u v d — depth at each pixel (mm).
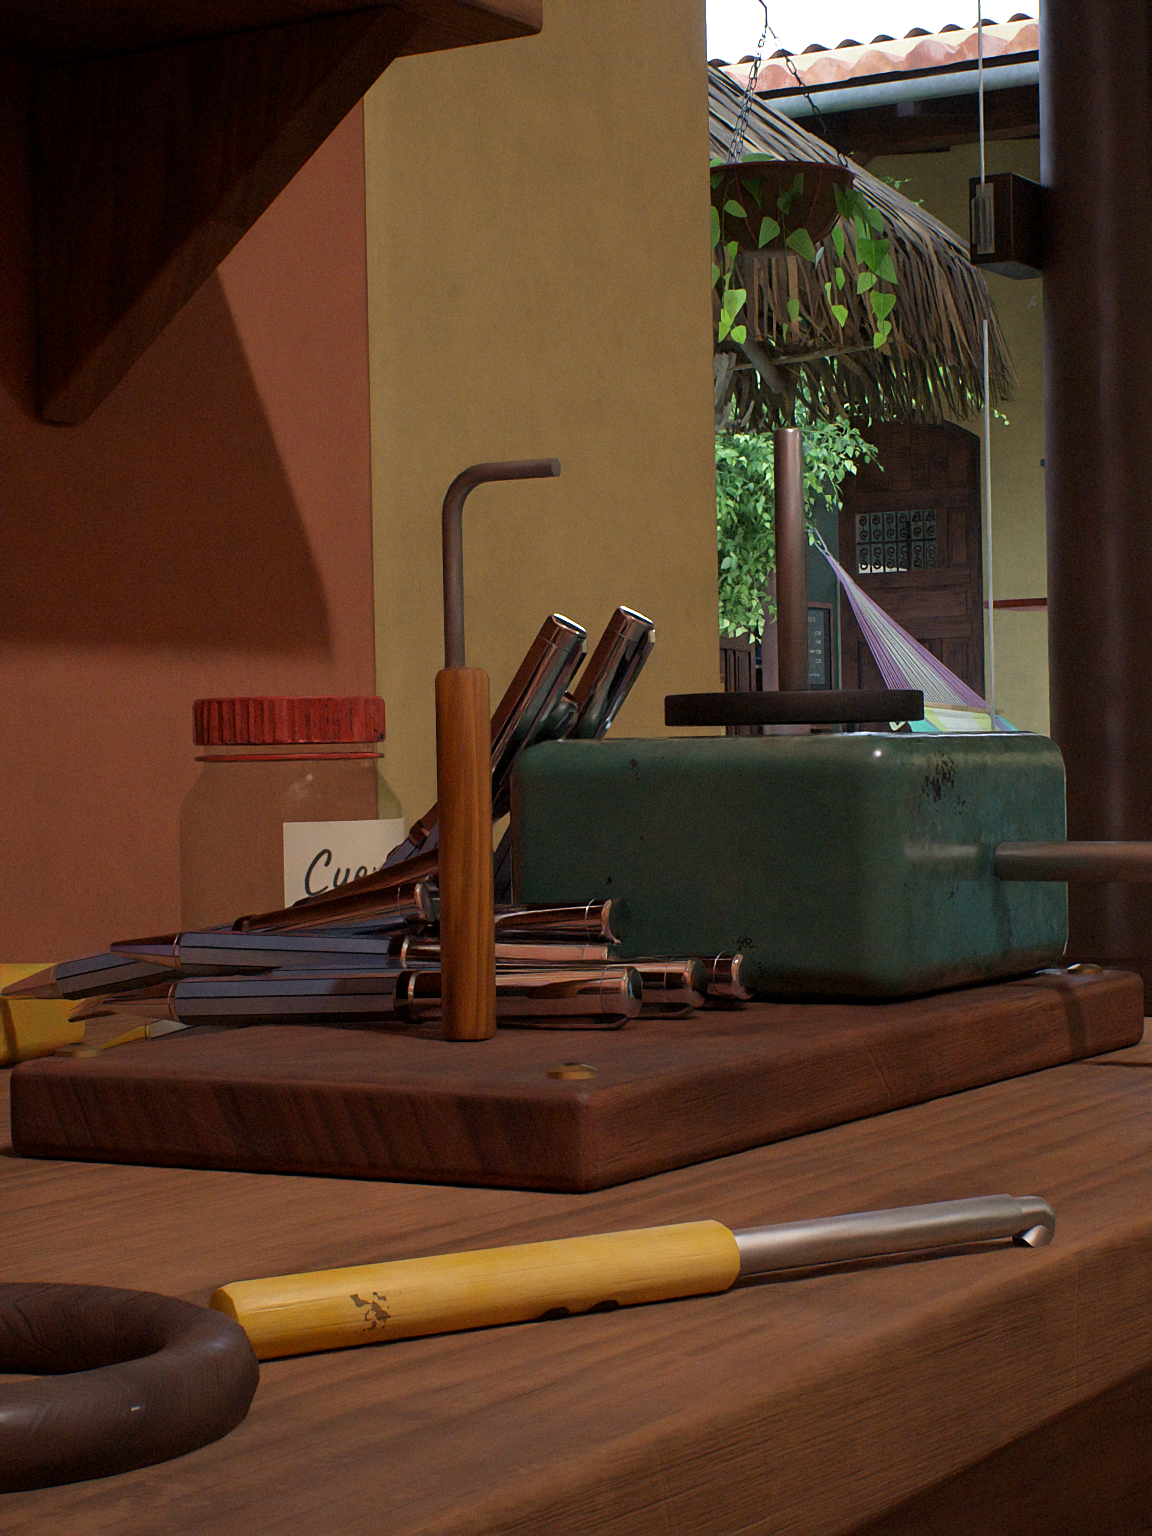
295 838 918
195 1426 344
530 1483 332
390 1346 406
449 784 631
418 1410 365
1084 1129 622
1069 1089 695
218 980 689
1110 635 4668
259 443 1127
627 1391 374
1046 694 15790
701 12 1443
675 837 724
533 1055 600
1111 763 4669
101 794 1044
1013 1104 668
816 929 704
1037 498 15801
